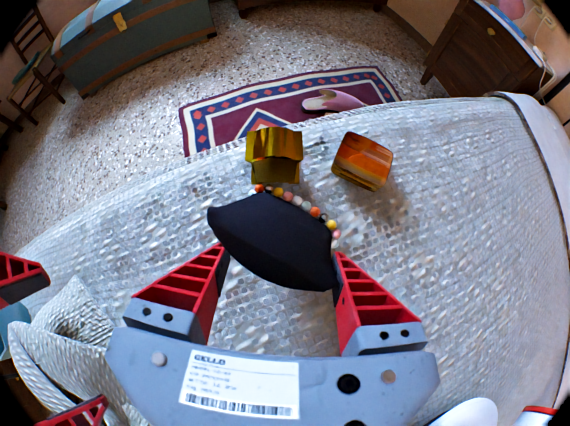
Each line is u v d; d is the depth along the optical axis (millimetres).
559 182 246
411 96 951
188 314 86
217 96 884
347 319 105
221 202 210
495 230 228
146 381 50
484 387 164
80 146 815
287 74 934
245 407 50
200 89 898
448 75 748
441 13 772
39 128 851
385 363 67
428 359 69
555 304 200
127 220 208
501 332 192
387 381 59
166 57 965
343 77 941
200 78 917
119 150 813
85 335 142
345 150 204
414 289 207
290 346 183
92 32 529
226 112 861
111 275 185
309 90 907
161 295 100
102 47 656
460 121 256
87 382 97
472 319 199
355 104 841
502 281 210
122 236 195
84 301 160
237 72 929
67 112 876
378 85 943
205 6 758
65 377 81
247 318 195
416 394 55
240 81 914
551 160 257
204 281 109
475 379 169
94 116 861
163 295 100
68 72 628
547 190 258
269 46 988
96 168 789
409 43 1096
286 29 1040
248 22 1055
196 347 67
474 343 183
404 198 230
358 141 207
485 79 564
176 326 80
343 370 65
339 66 968
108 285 182
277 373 63
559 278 213
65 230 204
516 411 142
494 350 177
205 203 209
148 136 832
